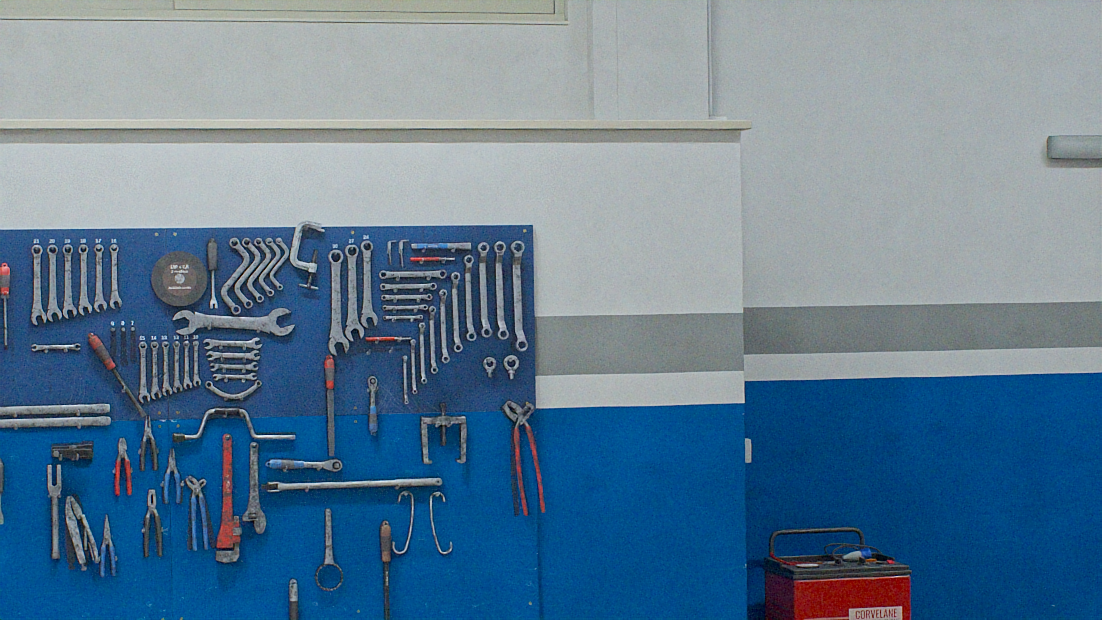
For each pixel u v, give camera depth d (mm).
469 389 8003
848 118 10176
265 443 7851
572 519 8104
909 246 10242
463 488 8001
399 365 7949
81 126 7698
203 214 7818
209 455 7810
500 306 7991
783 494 10122
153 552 7771
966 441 10307
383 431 7939
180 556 7791
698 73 9921
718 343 8216
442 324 7961
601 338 8123
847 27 10172
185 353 7783
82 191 7730
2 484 7633
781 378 10116
